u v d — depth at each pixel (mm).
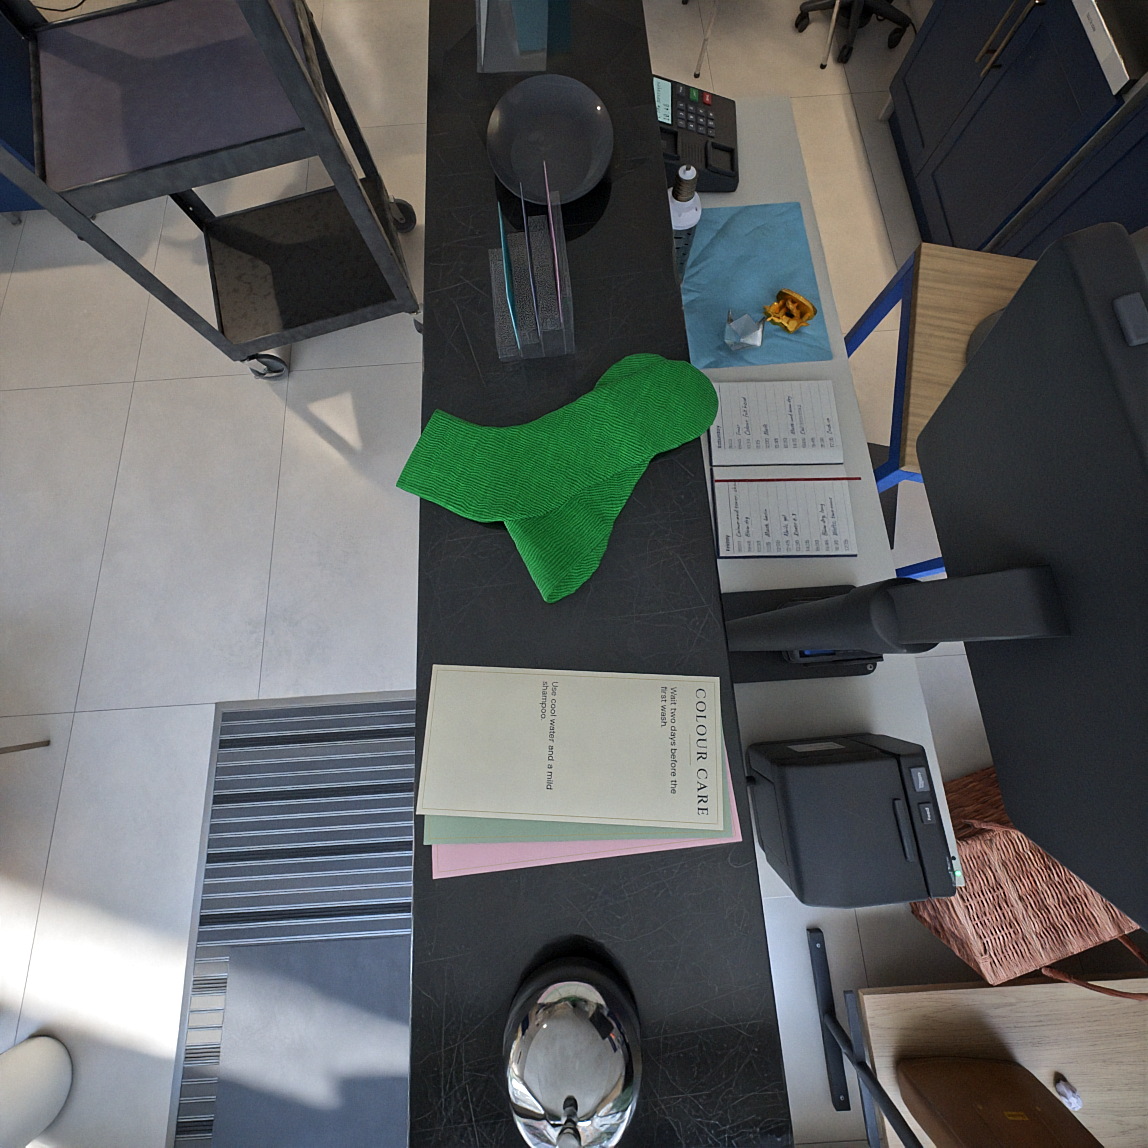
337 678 1364
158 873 1255
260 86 999
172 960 1208
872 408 1531
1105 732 169
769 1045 260
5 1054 1115
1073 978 920
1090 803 184
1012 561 214
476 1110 256
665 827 284
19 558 1468
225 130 973
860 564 645
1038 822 228
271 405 1576
